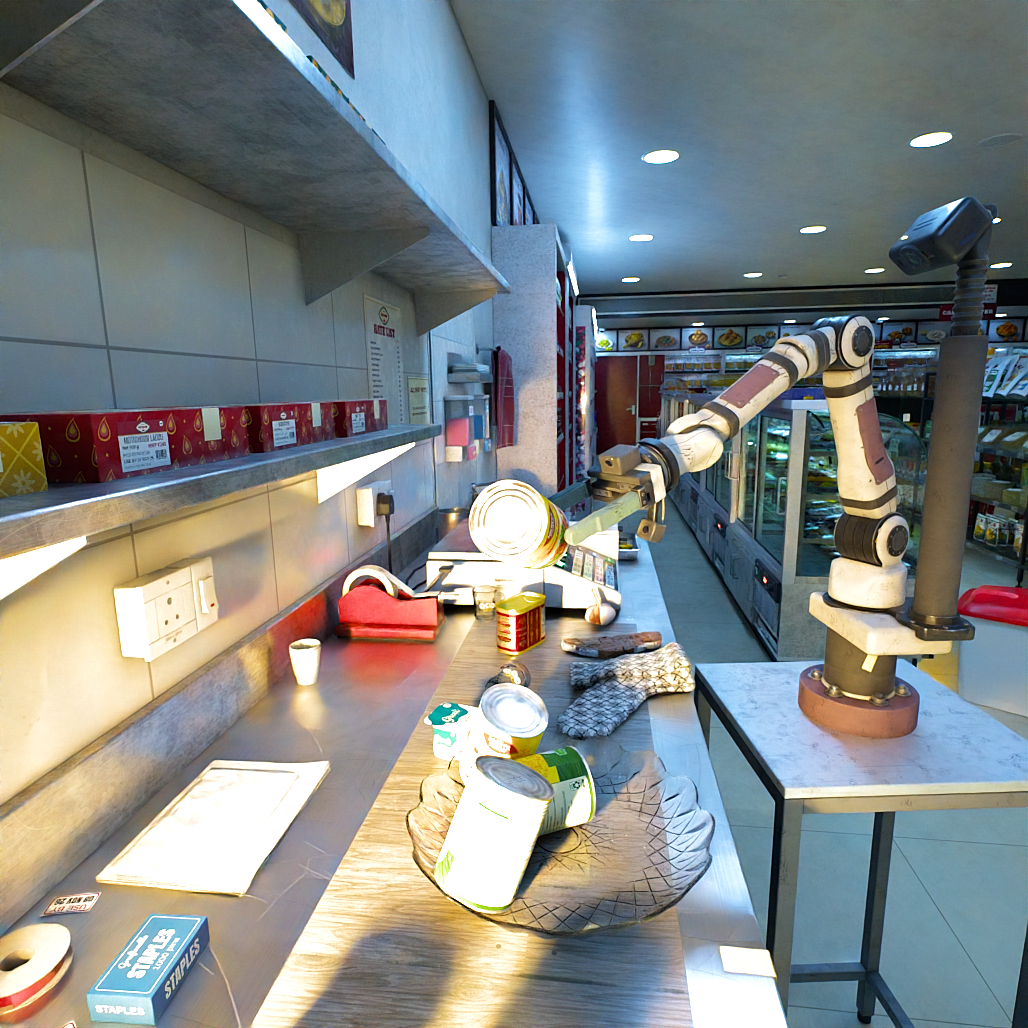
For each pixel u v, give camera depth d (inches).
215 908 22.69
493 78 107.23
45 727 23.95
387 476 61.88
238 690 35.68
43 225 23.66
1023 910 65.26
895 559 37.76
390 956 20.58
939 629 34.24
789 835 33.80
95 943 21.32
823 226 210.47
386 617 47.38
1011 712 104.10
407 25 67.52
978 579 175.44
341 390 50.80
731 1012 18.61
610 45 97.54
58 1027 18.50
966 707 41.26
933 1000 55.89
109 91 22.86
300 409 29.16
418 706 37.04
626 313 350.12
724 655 128.50
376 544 59.03
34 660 23.46
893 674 38.93
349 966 20.24
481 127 108.43
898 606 37.79
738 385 32.20
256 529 38.47
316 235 43.57
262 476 22.69
